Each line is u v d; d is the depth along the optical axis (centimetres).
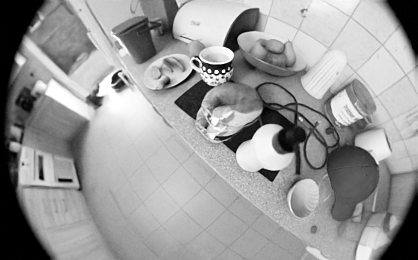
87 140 116.3
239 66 38.3
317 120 29.8
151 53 40.5
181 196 97.2
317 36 25.8
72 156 102.0
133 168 105.9
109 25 42.5
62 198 47.1
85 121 126.9
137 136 121.3
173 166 109.1
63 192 52.9
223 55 28.9
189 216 89.1
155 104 31.6
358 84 17.5
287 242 72.0
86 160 103.8
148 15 50.0
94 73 186.9
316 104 32.4
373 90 18.2
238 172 24.4
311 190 19.4
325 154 25.2
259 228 82.7
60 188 51.7
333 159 21.4
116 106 139.9
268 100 32.3
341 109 23.7
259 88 34.1
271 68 27.4
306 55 35.1
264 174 23.6
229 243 77.0
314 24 23.3
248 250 72.4
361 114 17.8
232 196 97.8
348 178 15.0
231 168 24.8
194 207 93.1
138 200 92.0
